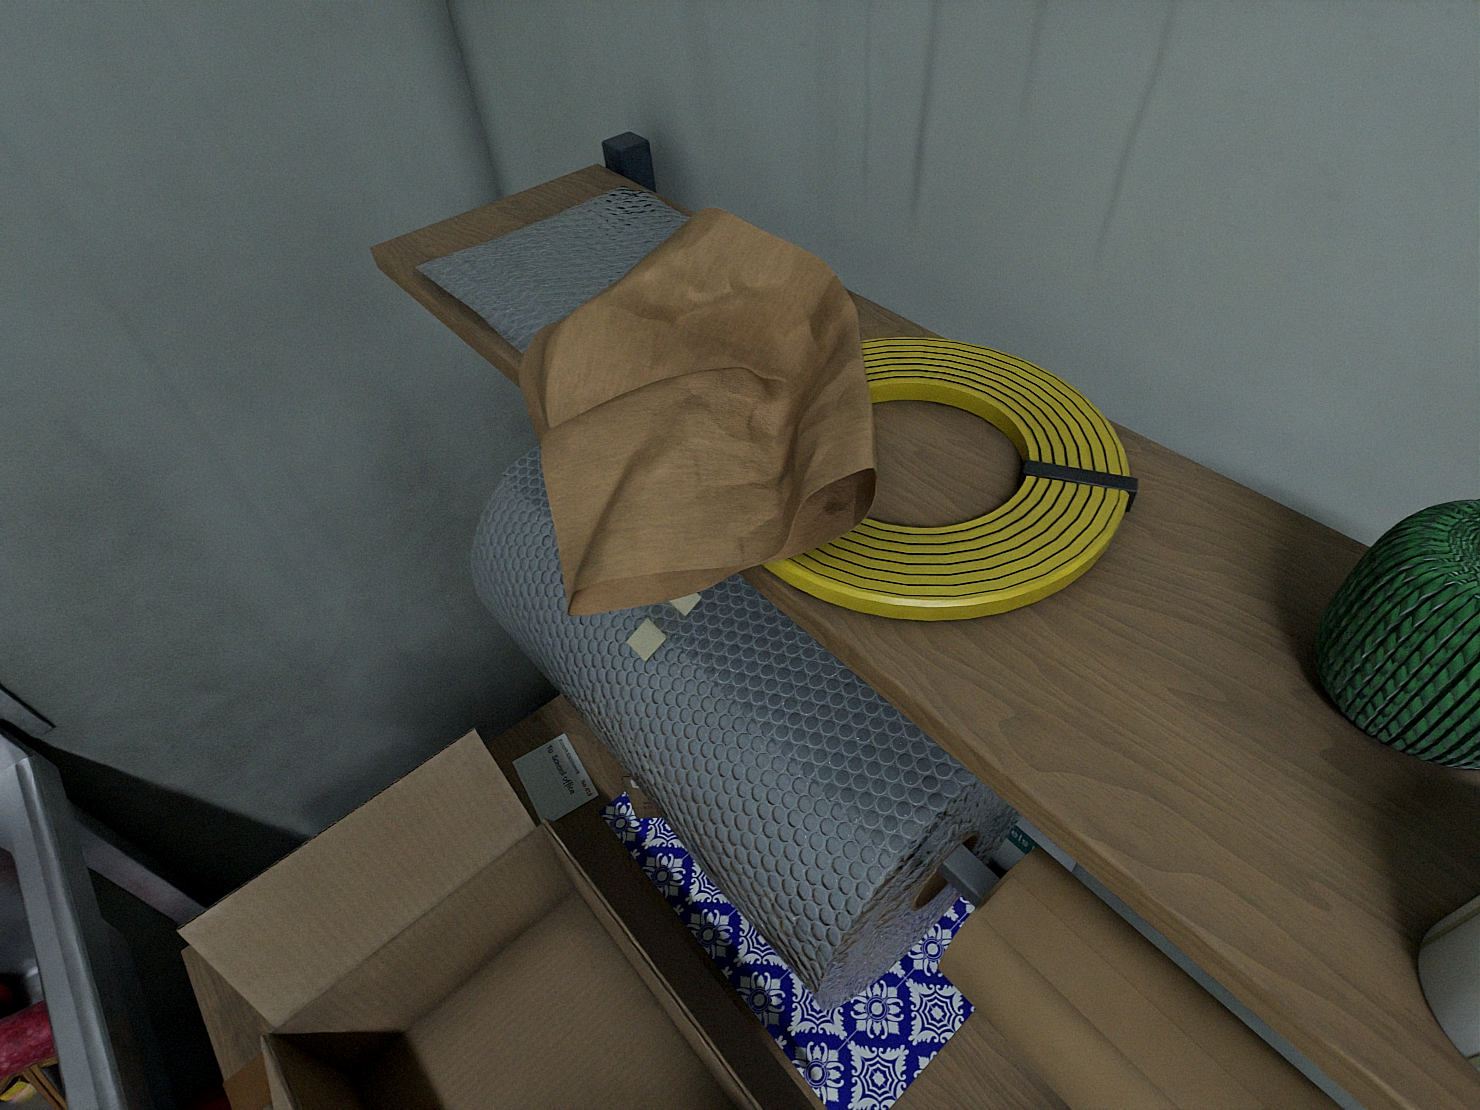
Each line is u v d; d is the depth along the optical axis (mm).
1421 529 275
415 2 852
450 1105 771
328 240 916
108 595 966
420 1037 811
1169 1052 440
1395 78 318
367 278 964
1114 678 326
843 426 341
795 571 358
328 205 898
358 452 1072
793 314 423
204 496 976
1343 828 281
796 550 358
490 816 750
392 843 701
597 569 393
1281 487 434
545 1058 792
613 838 940
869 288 595
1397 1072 235
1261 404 420
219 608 1063
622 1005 819
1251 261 389
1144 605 350
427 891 730
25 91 707
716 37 586
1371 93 326
